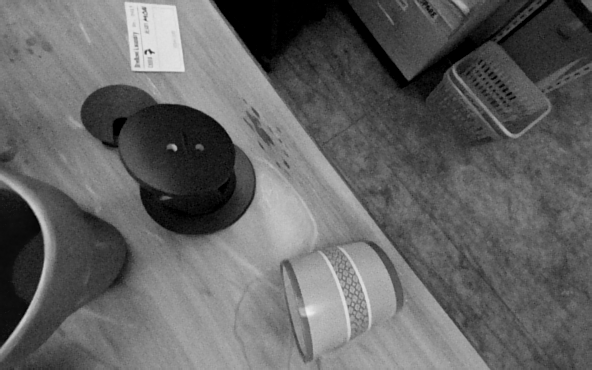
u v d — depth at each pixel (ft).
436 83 5.243
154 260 0.887
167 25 1.108
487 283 4.378
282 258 0.964
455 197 4.674
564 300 4.555
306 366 0.897
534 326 4.340
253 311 0.904
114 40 1.051
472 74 4.930
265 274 0.939
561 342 4.359
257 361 0.873
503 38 5.378
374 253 0.812
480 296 4.292
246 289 0.916
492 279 4.406
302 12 4.239
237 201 0.943
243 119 1.074
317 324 0.662
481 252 4.494
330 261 0.768
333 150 4.449
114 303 0.841
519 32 4.999
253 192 0.971
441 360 0.990
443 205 4.588
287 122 1.111
